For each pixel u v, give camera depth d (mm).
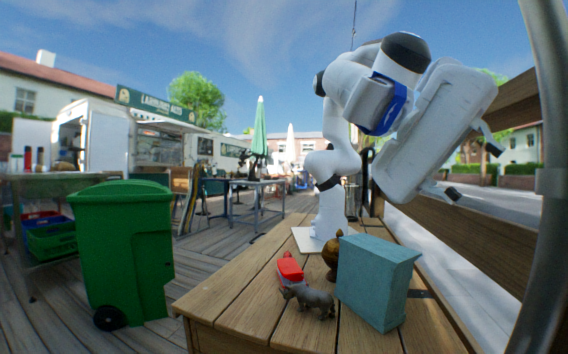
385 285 309
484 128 164
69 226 1328
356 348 273
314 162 796
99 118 2984
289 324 343
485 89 154
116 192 847
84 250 743
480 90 159
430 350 239
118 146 3374
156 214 949
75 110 3036
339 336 306
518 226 224
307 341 298
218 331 362
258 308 392
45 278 1045
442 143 202
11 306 681
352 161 801
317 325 338
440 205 520
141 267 921
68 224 1317
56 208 3122
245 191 7918
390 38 293
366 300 345
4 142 3196
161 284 978
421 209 668
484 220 314
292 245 780
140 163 3989
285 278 509
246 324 340
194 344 388
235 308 388
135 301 868
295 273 477
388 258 314
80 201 730
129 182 952
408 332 291
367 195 1503
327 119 790
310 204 5167
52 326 678
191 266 1664
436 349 238
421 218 661
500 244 259
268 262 626
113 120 3238
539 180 127
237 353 349
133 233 882
